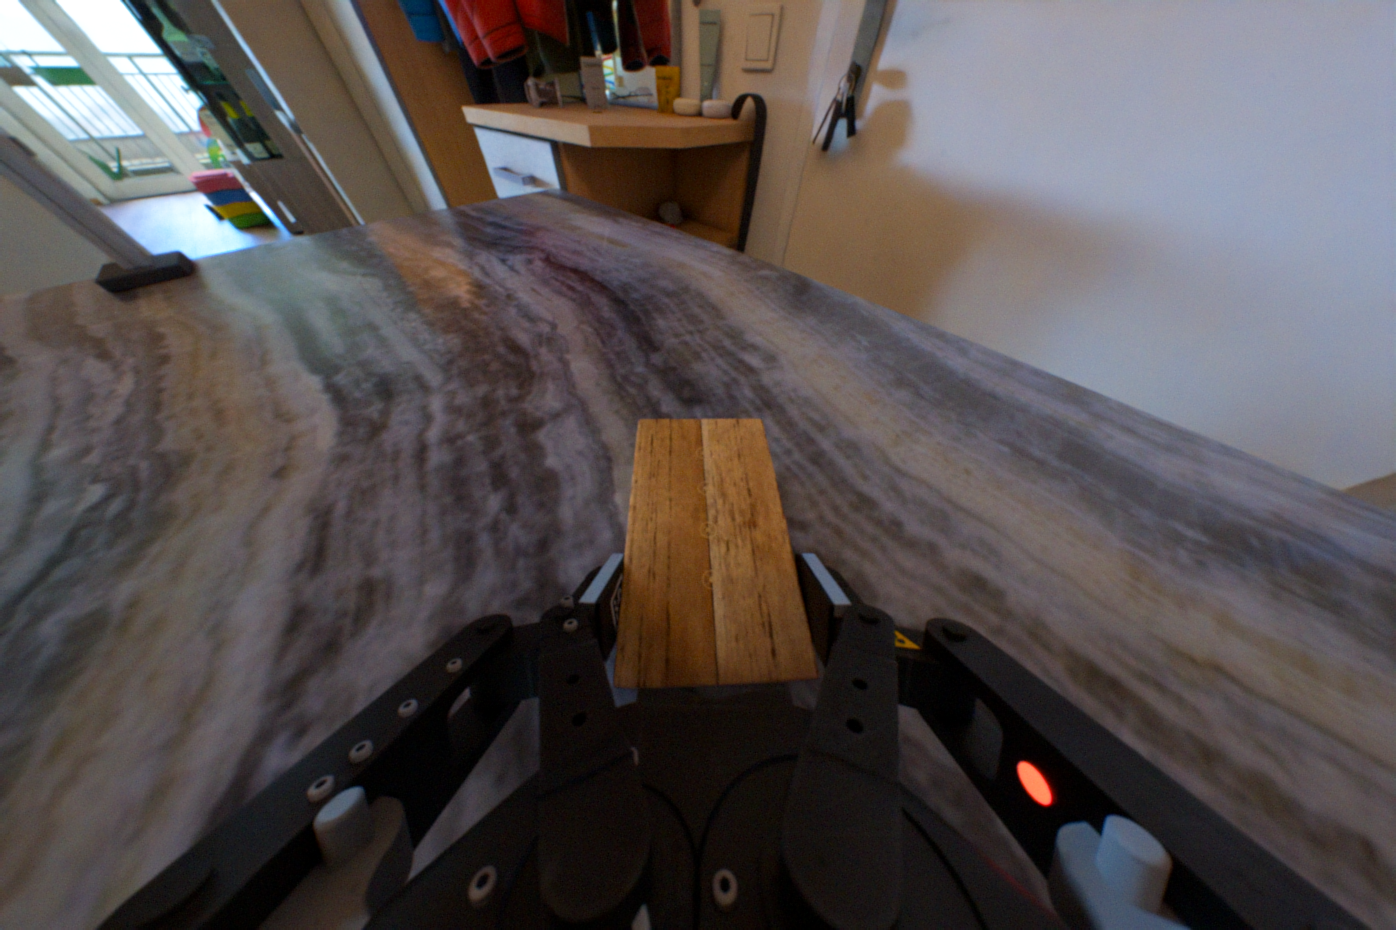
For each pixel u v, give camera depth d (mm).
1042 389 236
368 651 118
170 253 323
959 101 457
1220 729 110
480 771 99
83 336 243
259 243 2450
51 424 183
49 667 110
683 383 224
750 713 56
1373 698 116
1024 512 167
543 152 665
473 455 179
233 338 246
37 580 128
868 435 199
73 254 847
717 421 165
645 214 859
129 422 186
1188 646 127
